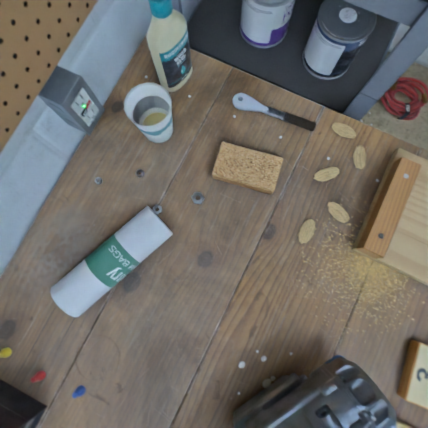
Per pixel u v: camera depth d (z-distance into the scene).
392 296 0.549
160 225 0.517
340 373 0.430
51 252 0.575
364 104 0.638
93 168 0.600
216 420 0.522
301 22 0.756
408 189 0.532
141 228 0.513
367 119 1.558
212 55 0.746
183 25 0.501
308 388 0.437
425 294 0.549
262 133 0.605
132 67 0.634
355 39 0.613
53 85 0.465
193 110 0.616
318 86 0.727
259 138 0.603
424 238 0.547
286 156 0.596
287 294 0.554
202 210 0.582
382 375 0.528
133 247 0.511
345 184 0.585
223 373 0.534
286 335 0.542
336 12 0.617
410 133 1.541
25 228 0.586
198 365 0.537
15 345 0.549
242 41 0.751
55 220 0.585
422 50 0.474
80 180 0.597
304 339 0.540
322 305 0.549
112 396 0.532
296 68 0.736
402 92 1.573
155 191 0.590
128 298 0.558
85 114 0.515
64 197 0.592
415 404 0.520
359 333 0.540
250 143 0.602
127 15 0.578
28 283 0.566
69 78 0.467
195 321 0.549
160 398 0.529
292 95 0.617
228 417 0.522
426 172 0.567
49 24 0.406
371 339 0.538
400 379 0.527
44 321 0.554
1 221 0.520
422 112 1.558
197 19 0.763
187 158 0.600
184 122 0.612
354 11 0.616
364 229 0.550
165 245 0.573
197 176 0.593
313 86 0.727
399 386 0.522
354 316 0.545
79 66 0.523
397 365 0.530
